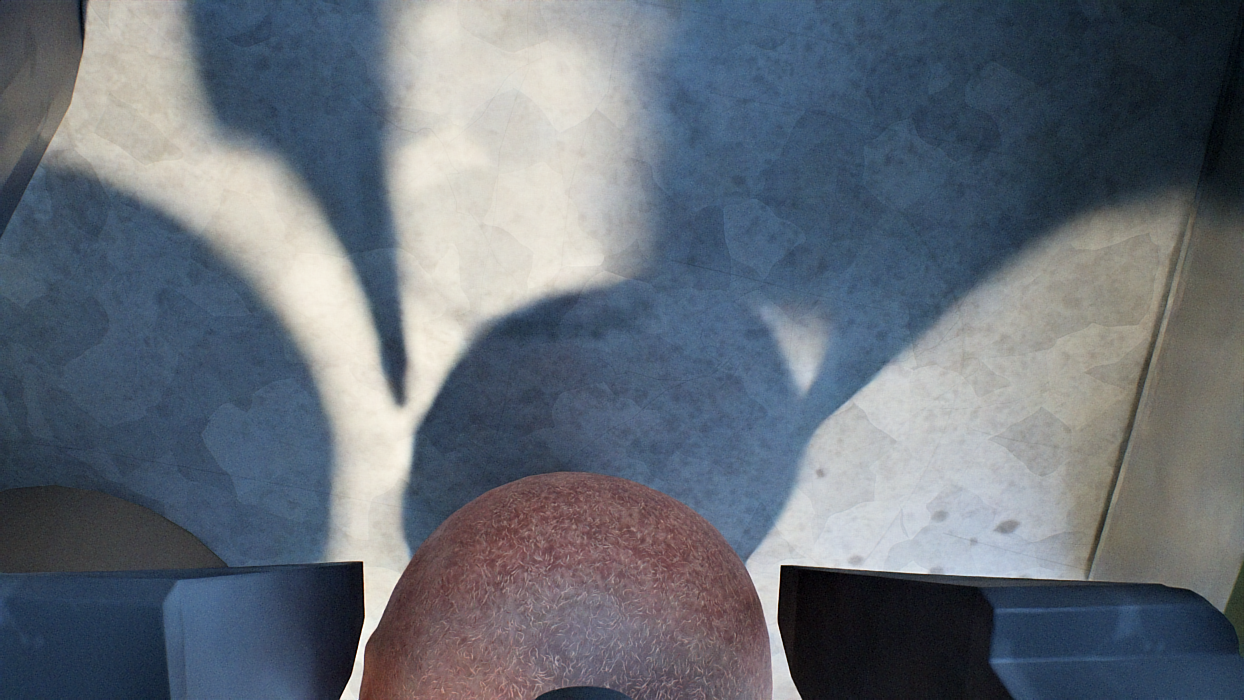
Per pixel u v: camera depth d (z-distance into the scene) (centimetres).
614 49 19.1
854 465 23.1
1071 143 19.8
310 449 23.0
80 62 19.2
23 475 23.4
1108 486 23.4
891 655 15.8
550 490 20.5
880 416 22.6
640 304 21.4
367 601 25.0
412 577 20.2
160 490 23.5
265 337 21.8
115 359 22.0
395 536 24.1
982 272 21.0
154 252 20.9
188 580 13.4
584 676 18.1
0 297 21.4
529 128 19.8
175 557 23.2
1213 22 18.7
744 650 19.5
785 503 23.6
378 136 19.8
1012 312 21.4
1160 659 13.1
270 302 21.4
